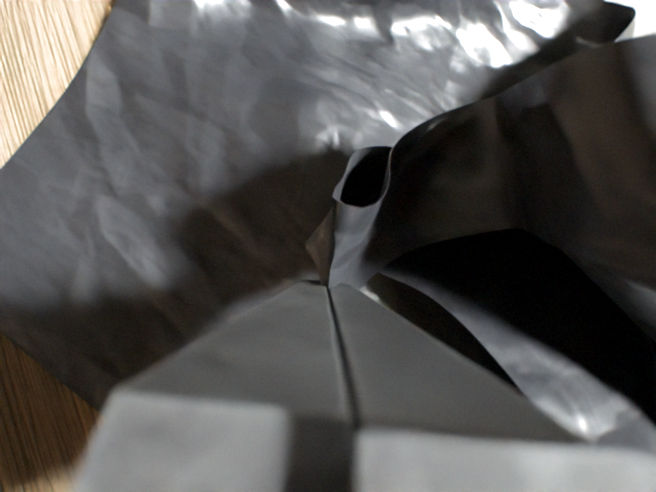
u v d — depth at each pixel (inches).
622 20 7.38
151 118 7.40
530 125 4.19
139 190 7.34
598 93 3.08
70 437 6.83
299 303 3.30
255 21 7.52
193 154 7.15
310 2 7.57
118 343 7.02
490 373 7.13
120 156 7.44
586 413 5.18
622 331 6.14
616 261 3.26
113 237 7.28
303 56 7.40
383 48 7.91
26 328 6.97
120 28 7.40
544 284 6.33
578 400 5.26
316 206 6.59
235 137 6.91
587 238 3.51
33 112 7.67
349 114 6.79
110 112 7.53
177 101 7.29
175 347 7.02
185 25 7.41
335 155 6.65
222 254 6.99
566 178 3.63
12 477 6.69
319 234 4.78
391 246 5.58
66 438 6.83
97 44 7.49
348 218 3.96
